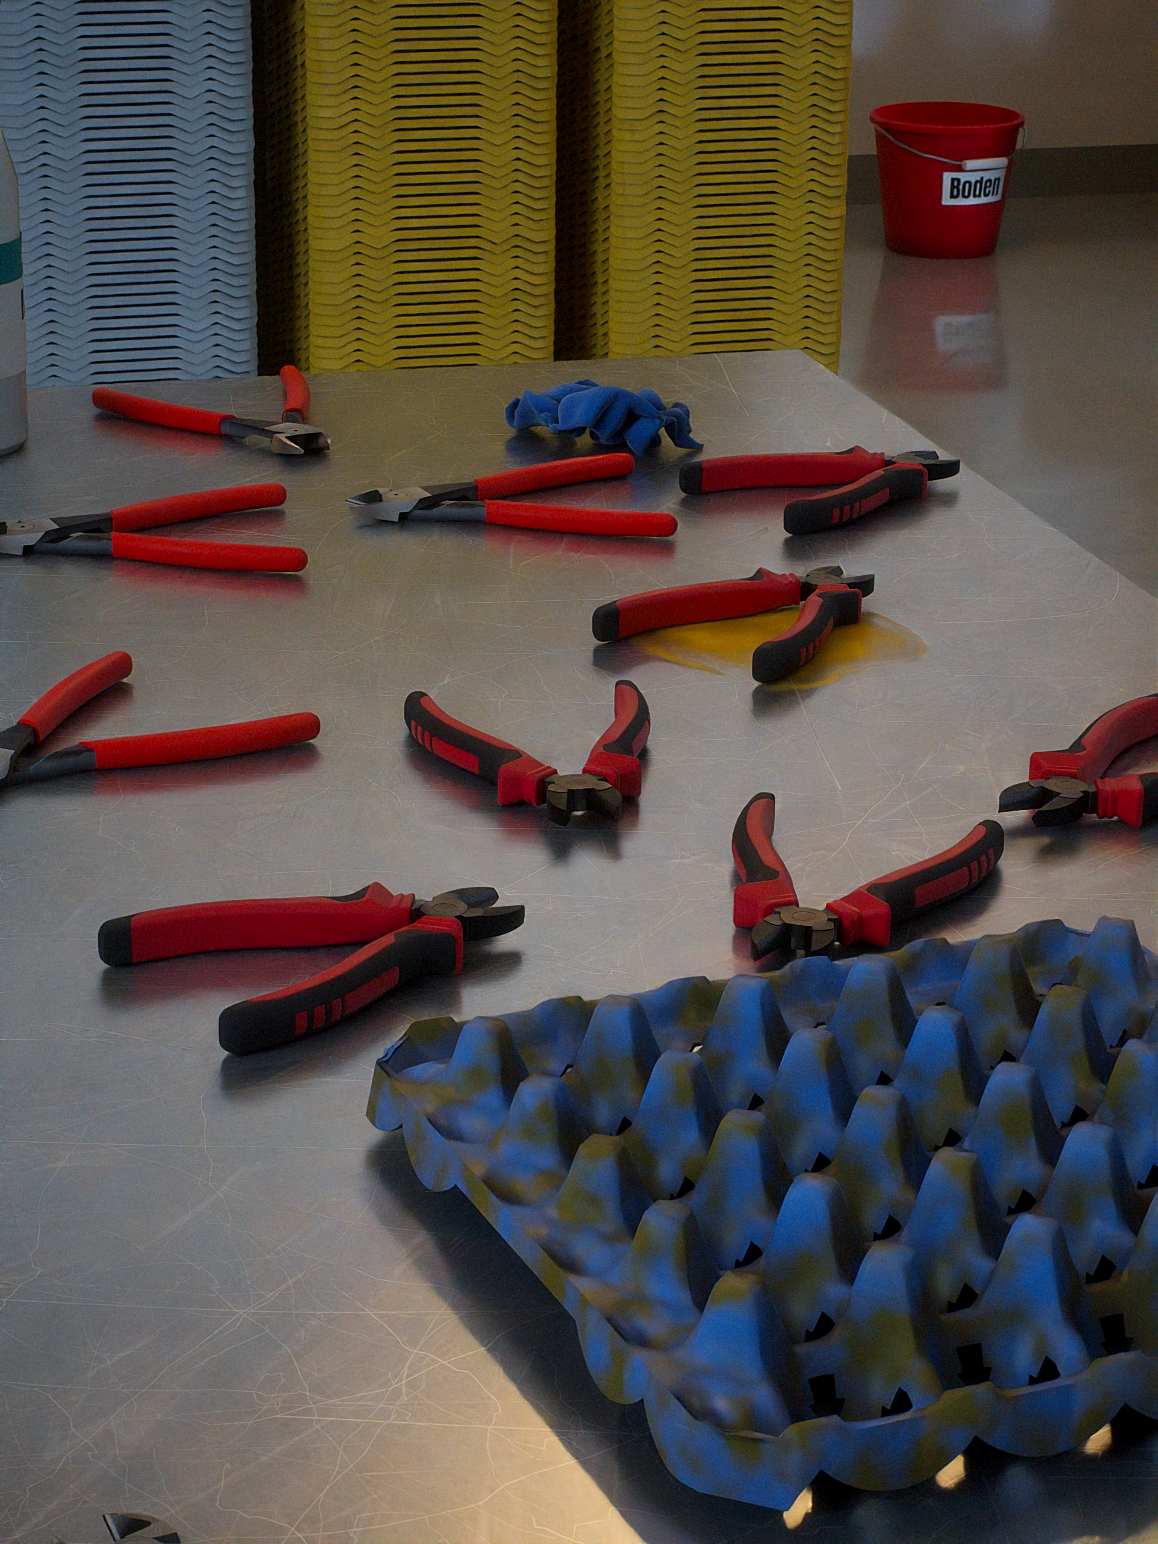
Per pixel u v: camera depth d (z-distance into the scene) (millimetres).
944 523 1903
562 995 1303
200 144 4040
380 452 2026
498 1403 1027
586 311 4346
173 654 1674
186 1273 1098
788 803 1496
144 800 1489
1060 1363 1018
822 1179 1055
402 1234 1124
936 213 6681
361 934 1340
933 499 1948
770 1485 960
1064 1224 1088
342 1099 1217
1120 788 1474
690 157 4197
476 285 4180
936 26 7144
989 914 1383
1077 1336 1020
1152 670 1671
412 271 4171
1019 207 7214
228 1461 995
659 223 4212
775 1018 1197
